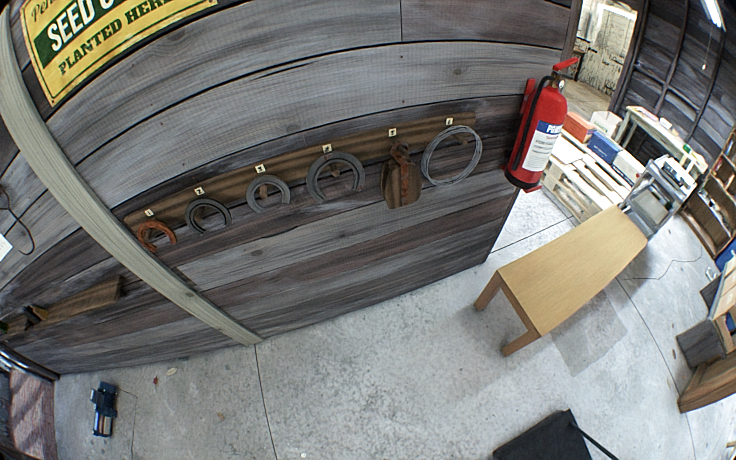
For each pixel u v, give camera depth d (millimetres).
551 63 638
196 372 1353
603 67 3678
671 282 1310
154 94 396
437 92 646
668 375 876
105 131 386
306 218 858
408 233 1125
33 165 283
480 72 624
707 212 1380
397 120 682
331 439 1113
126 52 297
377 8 433
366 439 1106
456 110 710
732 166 779
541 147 721
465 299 1573
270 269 1001
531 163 783
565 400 1058
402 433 1113
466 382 1249
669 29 998
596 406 972
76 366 1112
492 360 1305
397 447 1065
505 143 884
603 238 1216
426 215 1067
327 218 891
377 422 1163
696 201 1541
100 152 412
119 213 555
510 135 859
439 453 1018
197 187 598
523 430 1013
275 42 430
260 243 871
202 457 991
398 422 1154
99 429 849
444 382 1267
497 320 1455
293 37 435
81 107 310
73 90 270
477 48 562
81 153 379
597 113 2544
